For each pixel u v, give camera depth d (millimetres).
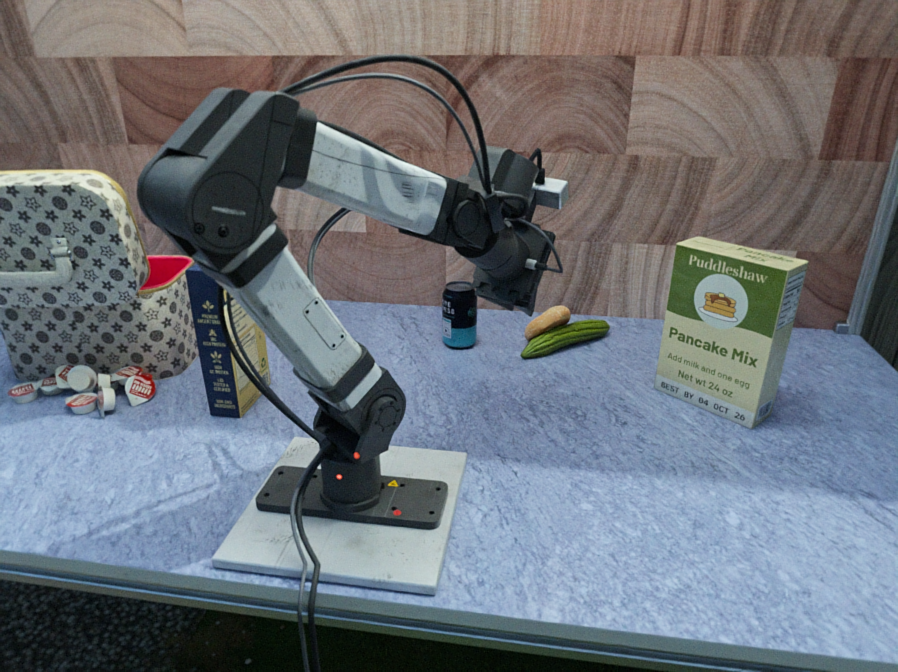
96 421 873
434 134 1124
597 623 566
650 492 733
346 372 599
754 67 1002
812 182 1057
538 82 1062
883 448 811
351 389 605
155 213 481
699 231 1120
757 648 543
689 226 1119
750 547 651
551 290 1208
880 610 576
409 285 1250
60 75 1188
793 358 1047
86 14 1134
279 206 1226
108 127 1215
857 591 597
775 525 681
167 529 677
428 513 667
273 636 1421
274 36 1099
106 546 654
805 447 814
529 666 1351
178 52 1136
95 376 932
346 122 1140
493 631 609
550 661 1362
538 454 802
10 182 778
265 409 902
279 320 540
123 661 1358
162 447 817
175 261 1071
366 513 667
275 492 698
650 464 782
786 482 748
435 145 1132
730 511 702
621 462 786
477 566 629
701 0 976
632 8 996
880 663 529
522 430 852
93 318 934
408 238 1211
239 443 825
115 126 1212
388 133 1136
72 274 843
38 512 701
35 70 1191
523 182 692
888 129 1007
